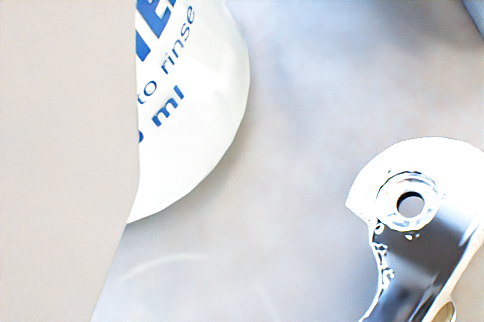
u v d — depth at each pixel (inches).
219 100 10.80
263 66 11.66
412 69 11.29
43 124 4.28
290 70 11.58
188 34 9.96
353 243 10.86
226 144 11.19
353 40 11.53
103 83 4.38
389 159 10.31
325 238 10.93
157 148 10.41
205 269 11.10
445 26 11.36
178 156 10.69
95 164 4.63
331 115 11.33
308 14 11.74
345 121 11.27
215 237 11.19
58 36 4.09
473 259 10.55
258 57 11.71
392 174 10.25
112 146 4.64
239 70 11.13
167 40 9.71
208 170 11.16
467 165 10.11
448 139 10.24
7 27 3.90
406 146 10.31
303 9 11.77
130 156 4.76
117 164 4.73
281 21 11.78
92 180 4.67
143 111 9.95
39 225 4.60
